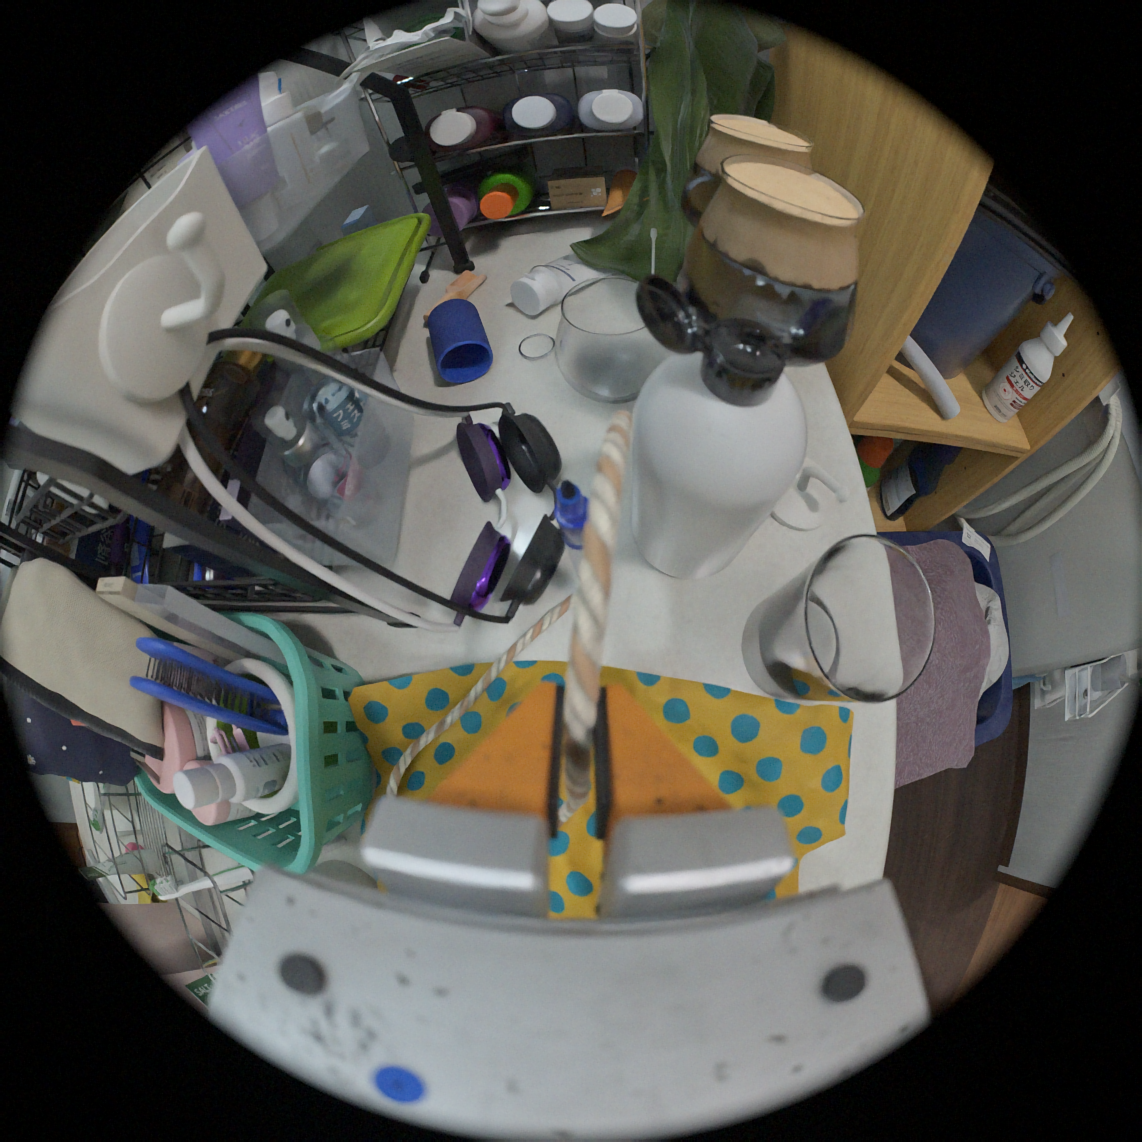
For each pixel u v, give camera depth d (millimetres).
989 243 139
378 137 283
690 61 159
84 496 90
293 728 182
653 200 289
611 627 258
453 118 190
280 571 145
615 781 63
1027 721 721
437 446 309
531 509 285
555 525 280
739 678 241
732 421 133
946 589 497
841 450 274
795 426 137
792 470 146
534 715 81
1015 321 256
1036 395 262
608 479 92
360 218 292
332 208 372
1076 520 321
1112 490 220
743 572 258
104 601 137
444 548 284
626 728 77
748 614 251
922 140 86
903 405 328
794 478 152
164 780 163
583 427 299
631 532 268
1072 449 307
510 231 390
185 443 98
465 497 293
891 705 221
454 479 298
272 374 195
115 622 141
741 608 252
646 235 313
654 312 105
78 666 113
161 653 126
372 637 272
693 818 51
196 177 51
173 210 51
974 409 319
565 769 93
